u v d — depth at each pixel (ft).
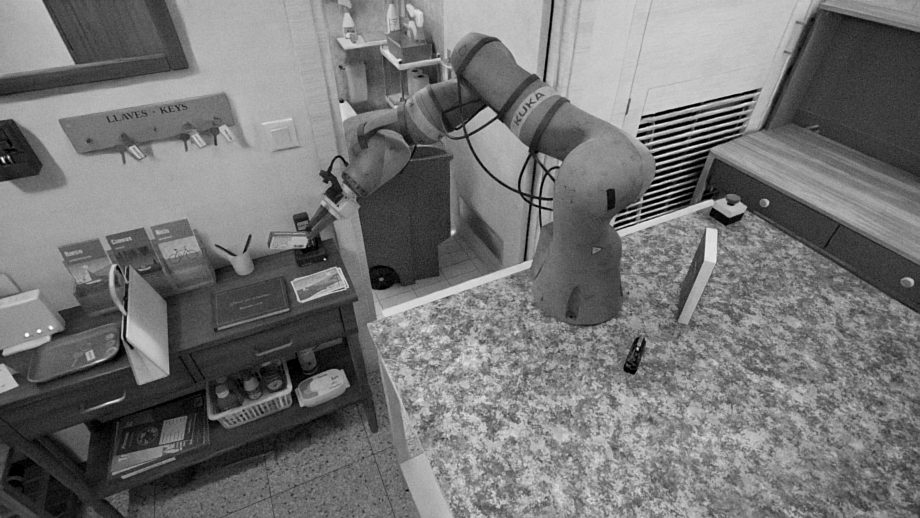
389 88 12.553
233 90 4.198
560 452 3.153
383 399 6.910
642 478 3.017
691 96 6.626
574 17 5.131
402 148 4.484
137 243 4.565
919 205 6.032
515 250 7.711
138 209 4.469
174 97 4.043
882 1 7.138
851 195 6.215
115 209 4.385
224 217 4.865
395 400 4.628
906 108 6.403
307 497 5.880
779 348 3.773
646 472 3.045
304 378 6.118
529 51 5.771
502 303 4.187
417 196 7.643
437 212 7.942
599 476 3.030
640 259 4.604
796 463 3.075
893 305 4.103
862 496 2.915
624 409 3.386
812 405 3.389
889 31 6.294
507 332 3.937
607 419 3.329
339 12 10.986
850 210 5.977
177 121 4.114
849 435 3.215
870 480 2.987
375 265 8.208
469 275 8.881
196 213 4.720
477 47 3.596
